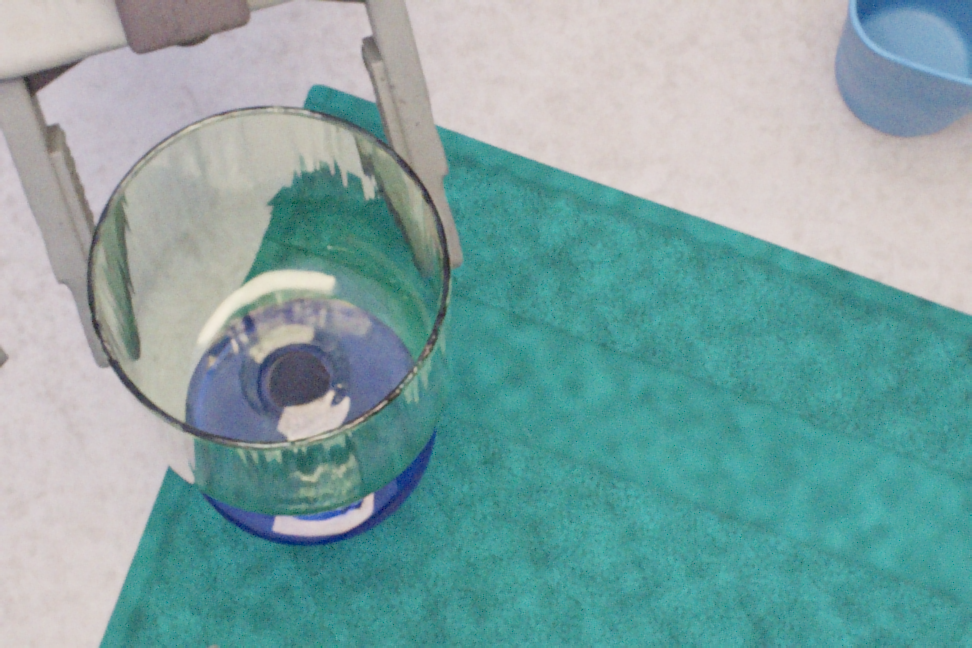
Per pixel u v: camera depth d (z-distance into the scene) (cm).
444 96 87.6
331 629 84.1
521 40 87.9
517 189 86.6
